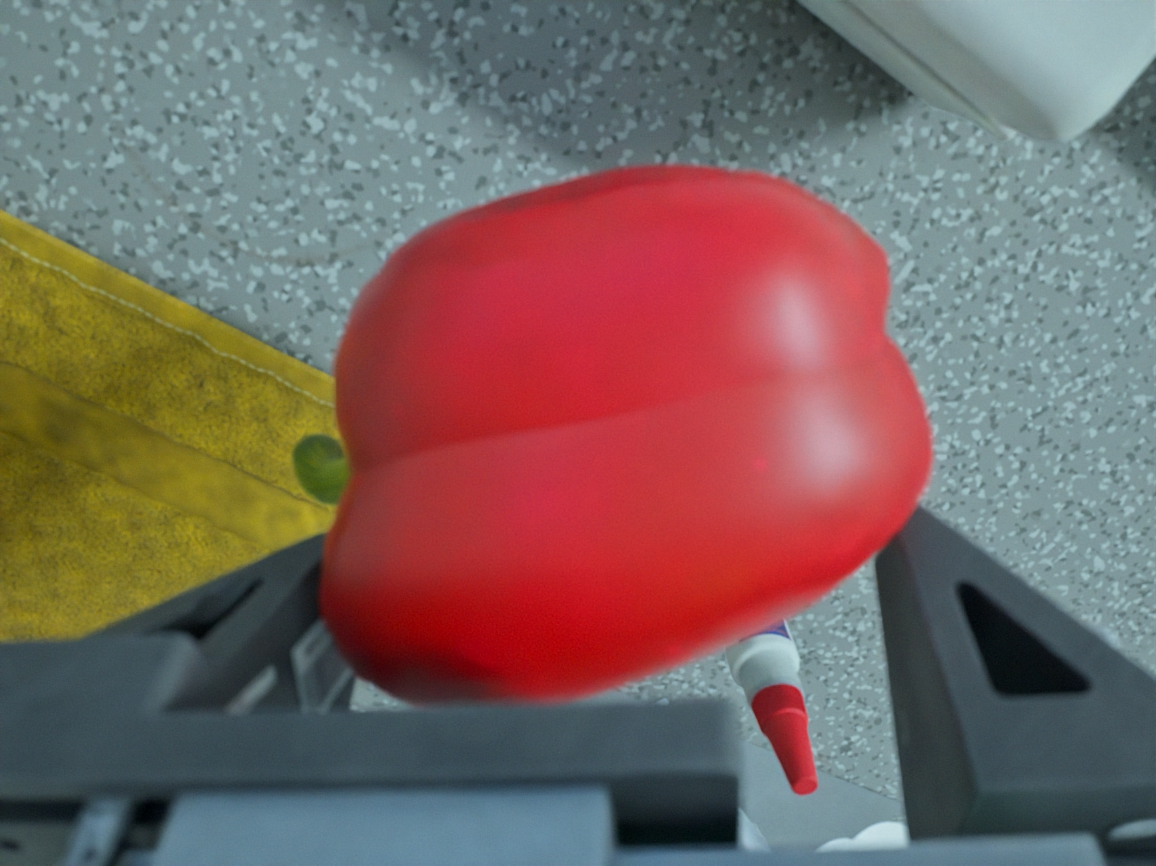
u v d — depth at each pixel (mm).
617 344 96
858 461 100
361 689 327
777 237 97
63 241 236
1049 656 104
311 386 258
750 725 349
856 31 195
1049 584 320
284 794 77
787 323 97
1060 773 91
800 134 233
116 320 244
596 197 102
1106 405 282
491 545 97
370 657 106
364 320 105
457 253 101
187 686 87
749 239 96
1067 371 275
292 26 213
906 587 116
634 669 105
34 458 265
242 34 213
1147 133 237
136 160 226
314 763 76
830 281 99
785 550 99
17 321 242
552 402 98
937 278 256
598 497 97
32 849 90
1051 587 321
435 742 76
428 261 102
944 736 103
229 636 100
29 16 207
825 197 242
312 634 117
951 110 205
